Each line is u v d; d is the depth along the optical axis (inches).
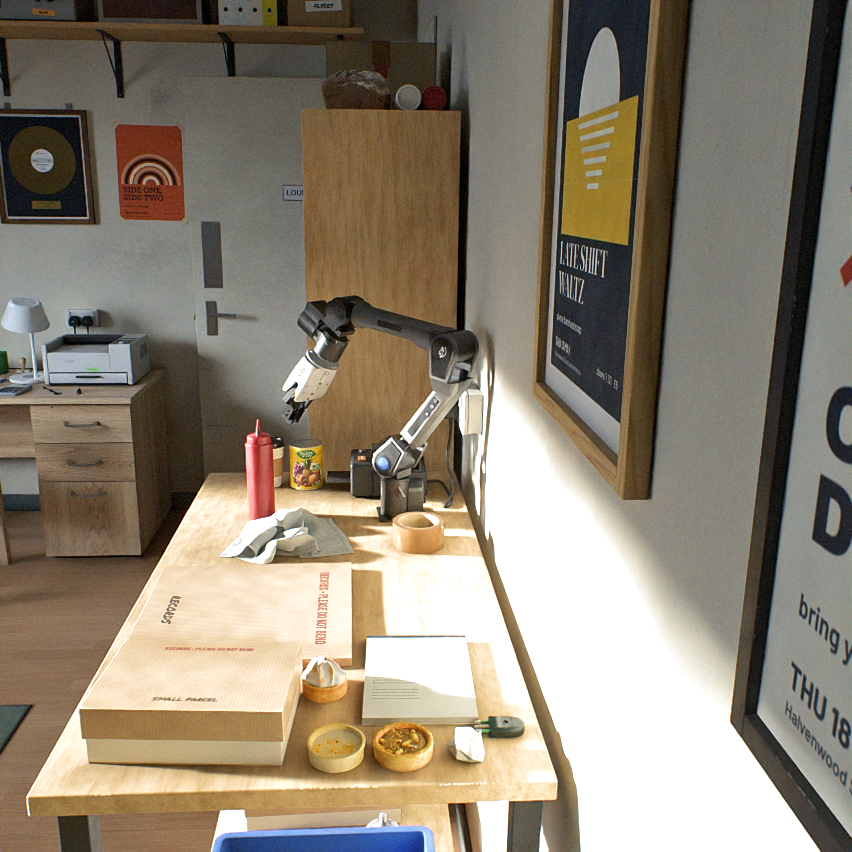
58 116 151.54
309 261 77.99
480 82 69.12
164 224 157.71
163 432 162.48
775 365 18.22
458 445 87.07
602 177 32.16
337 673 44.66
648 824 28.79
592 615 35.78
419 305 79.60
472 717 42.54
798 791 17.35
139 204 156.49
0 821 85.44
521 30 51.08
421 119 75.45
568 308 37.64
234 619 51.84
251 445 67.68
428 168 76.54
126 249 158.43
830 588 16.66
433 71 91.66
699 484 24.22
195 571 58.44
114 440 140.94
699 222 24.11
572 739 39.40
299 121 148.67
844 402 16.14
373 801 38.24
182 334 163.00
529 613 49.62
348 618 52.09
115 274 159.46
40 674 111.75
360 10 150.50
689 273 24.88
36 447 140.47
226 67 151.56
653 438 28.07
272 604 53.80
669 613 26.68
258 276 154.95
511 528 55.60
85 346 151.59
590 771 36.25
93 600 132.36
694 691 24.68
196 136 148.30
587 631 36.61
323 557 62.26
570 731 39.77
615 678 32.52
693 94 24.50
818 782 17.15
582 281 35.20
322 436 82.24
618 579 32.06
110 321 161.58
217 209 151.58
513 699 44.77
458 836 84.02
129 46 149.78
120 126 152.93
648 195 25.93
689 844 25.13
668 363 26.64
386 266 78.51
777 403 18.14
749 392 21.04
